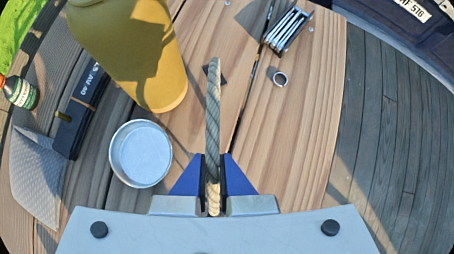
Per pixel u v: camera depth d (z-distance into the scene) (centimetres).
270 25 31.1
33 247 22.2
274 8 31.9
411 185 107.8
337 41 31.3
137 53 13.8
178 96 25.3
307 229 6.0
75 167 25.5
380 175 108.3
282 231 6.0
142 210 25.1
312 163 27.3
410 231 101.2
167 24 14.8
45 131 26.1
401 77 123.1
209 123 11.4
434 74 128.0
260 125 27.9
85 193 24.9
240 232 6.0
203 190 9.9
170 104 25.4
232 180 10.0
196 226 6.1
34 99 25.5
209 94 12.0
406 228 101.8
